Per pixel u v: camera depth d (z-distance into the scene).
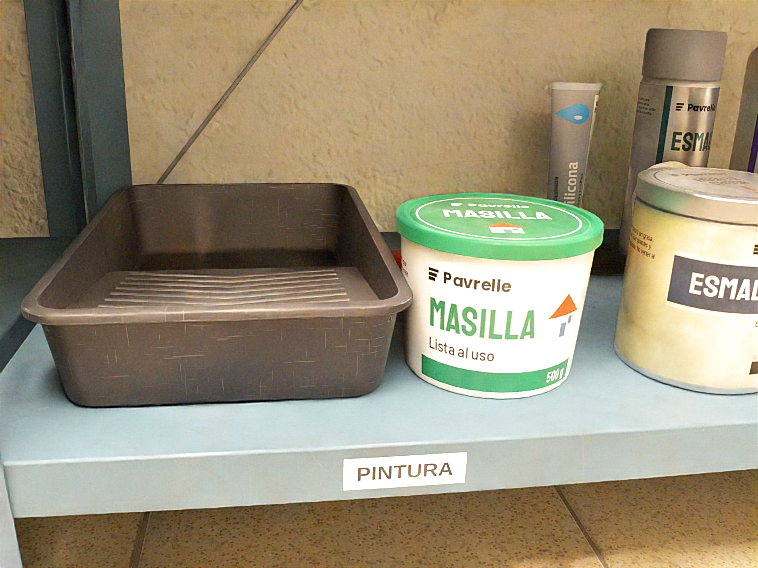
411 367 0.430
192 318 0.355
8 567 0.347
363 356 0.386
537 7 0.687
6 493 0.333
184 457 0.343
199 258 0.616
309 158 0.705
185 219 0.626
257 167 0.701
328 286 0.459
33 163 0.669
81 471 0.338
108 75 0.638
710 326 0.401
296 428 0.368
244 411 0.383
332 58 0.677
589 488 0.545
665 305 0.413
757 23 0.723
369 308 0.366
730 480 0.557
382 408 0.390
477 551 0.476
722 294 0.393
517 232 0.387
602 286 0.585
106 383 0.372
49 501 0.341
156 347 0.366
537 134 0.730
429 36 0.682
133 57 0.651
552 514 0.514
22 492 0.337
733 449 0.390
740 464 0.395
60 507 0.343
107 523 0.491
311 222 0.643
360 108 0.696
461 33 0.686
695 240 0.392
